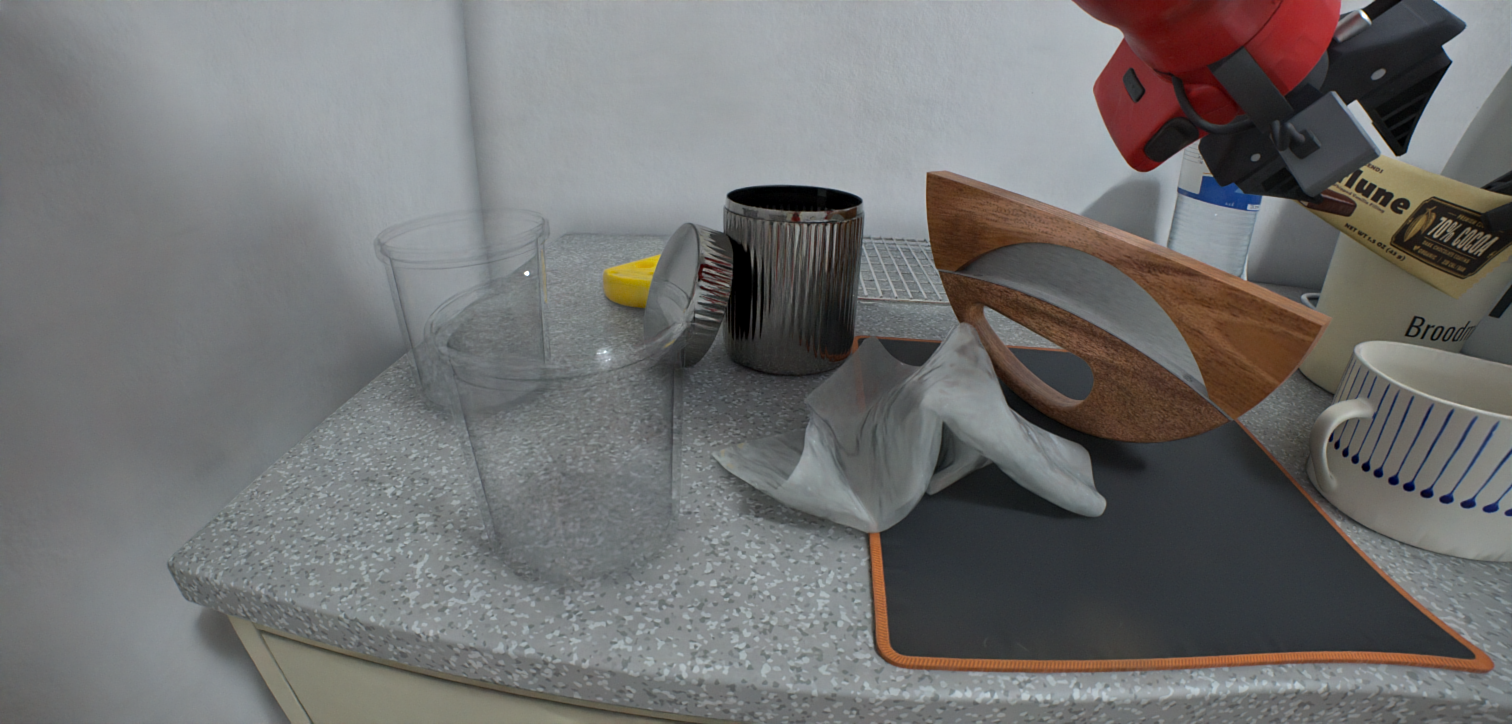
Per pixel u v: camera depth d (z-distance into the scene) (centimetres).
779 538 29.4
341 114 51.3
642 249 71.7
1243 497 30.3
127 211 31.9
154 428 35.2
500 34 69.2
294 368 49.0
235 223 41.2
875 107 67.8
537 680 24.1
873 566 27.3
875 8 63.1
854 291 43.6
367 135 55.4
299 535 28.5
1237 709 20.4
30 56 25.6
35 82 25.9
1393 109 27.2
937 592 25.8
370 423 38.1
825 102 68.3
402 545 28.4
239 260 42.0
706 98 69.9
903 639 23.7
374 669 28.0
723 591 26.5
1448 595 23.0
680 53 68.0
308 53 45.8
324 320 52.4
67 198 28.1
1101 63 61.5
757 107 69.6
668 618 25.1
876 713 22.3
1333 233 63.8
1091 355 34.7
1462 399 29.0
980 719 21.9
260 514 29.7
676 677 22.8
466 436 37.0
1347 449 28.5
